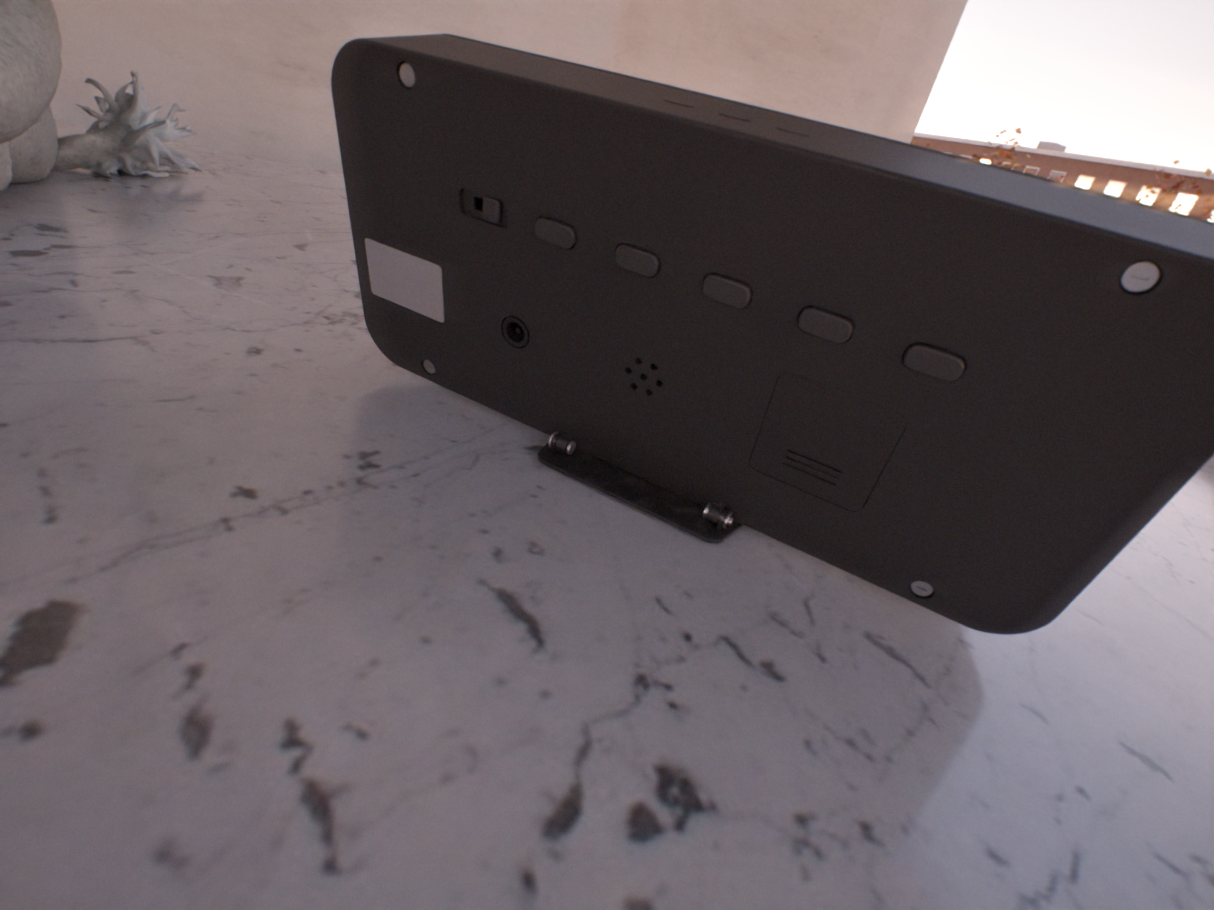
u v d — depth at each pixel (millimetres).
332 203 373
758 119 116
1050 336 99
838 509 136
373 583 111
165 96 577
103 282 197
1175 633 162
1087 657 143
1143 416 98
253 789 76
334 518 124
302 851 71
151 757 76
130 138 309
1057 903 87
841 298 112
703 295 125
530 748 90
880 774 100
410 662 98
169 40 557
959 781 103
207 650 91
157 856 68
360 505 129
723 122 110
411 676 96
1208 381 92
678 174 114
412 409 171
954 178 100
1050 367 101
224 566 106
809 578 145
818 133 114
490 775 85
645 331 136
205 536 111
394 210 153
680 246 122
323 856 72
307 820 74
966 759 107
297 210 338
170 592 99
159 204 288
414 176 144
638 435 153
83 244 221
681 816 86
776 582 140
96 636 89
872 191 100
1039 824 99
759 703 108
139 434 133
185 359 166
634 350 140
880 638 131
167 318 185
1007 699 123
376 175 150
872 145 112
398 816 77
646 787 89
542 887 74
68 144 296
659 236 123
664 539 145
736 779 93
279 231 294
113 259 216
